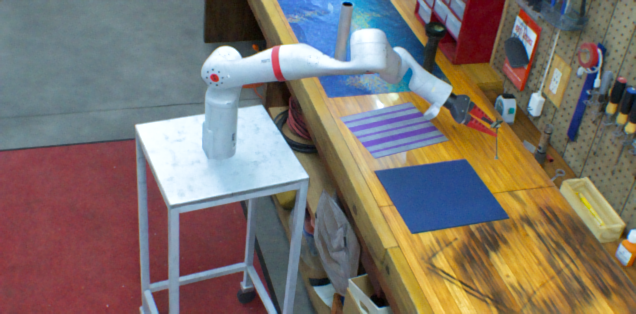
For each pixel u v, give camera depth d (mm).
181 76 4368
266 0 3162
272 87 3337
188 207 2243
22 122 3910
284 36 2954
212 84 2221
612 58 2281
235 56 2234
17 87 4135
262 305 3140
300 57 2105
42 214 3416
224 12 4583
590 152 2418
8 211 3410
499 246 2175
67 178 3613
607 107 2261
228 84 2209
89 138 3864
